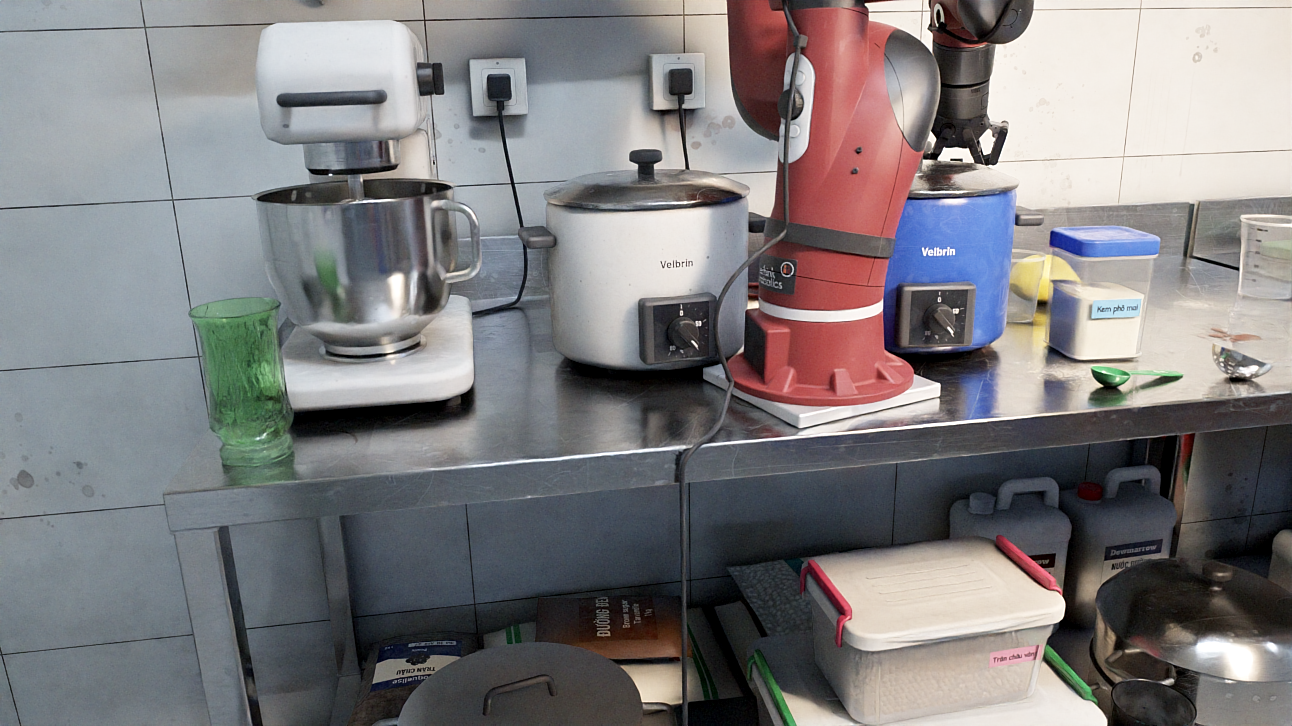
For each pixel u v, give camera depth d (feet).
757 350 3.493
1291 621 4.357
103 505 5.209
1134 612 4.551
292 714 5.769
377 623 5.690
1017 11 3.660
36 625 5.340
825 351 3.345
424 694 4.169
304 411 3.378
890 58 3.240
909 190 3.332
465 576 5.699
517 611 5.825
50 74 4.569
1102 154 5.612
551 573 5.789
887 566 4.371
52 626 5.358
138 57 4.613
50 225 4.761
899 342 3.763
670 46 5.022
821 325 3.327
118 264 4.869
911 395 3.426
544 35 4.901
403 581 5.641
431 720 3.983
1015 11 3.656
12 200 4.699
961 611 4.012
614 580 5.876
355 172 3.409
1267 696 4.206
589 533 5.755
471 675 4.262
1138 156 5.653
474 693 4.127
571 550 5.768
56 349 4.936
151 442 5.157
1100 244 3.684
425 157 4.057
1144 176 5.697
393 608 5.680
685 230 3.573
